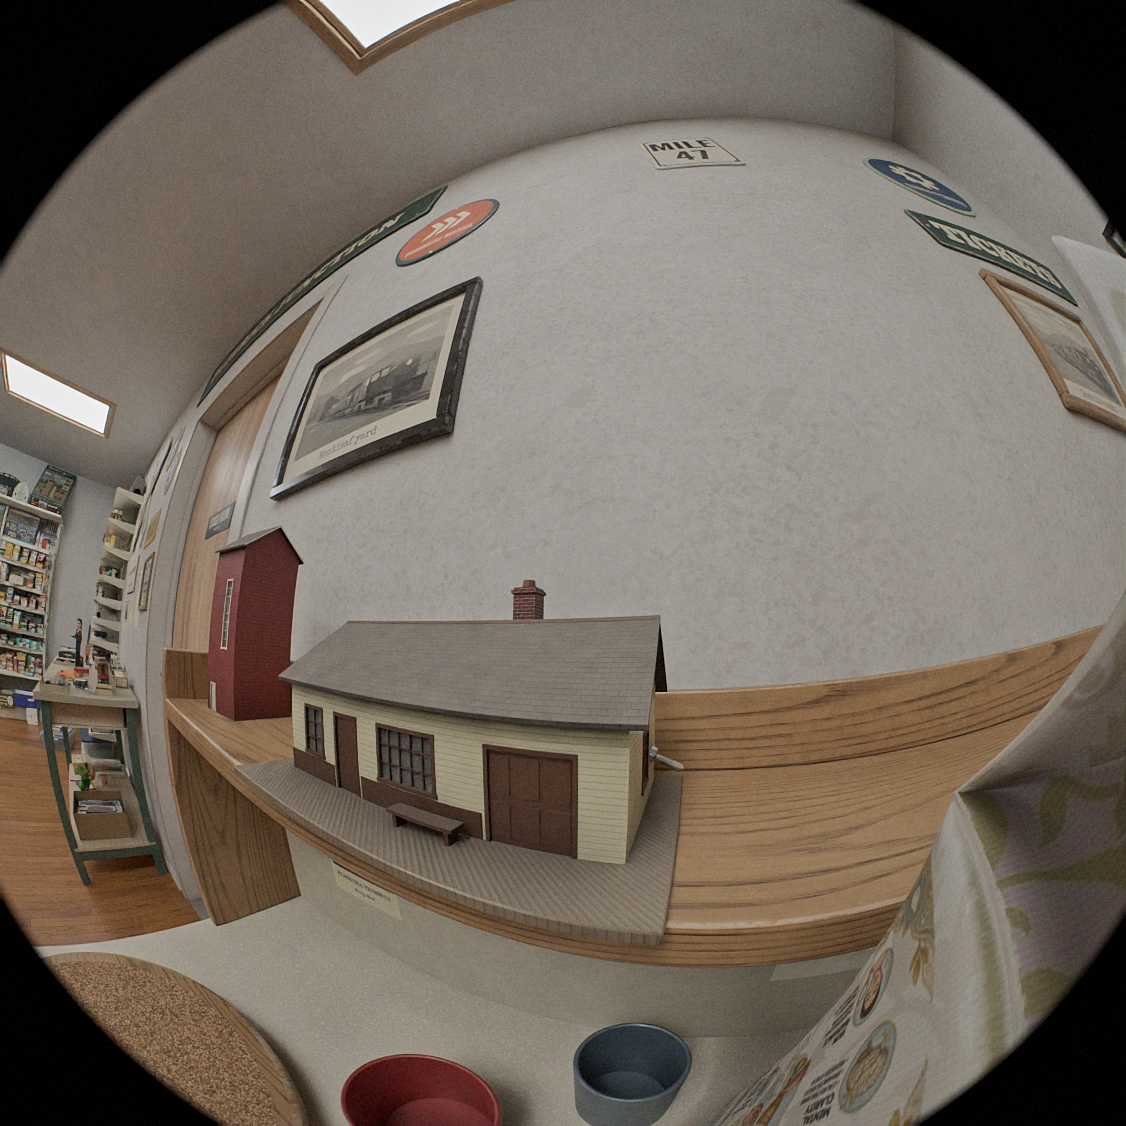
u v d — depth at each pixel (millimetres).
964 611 165
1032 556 139
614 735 101
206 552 784
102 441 1217
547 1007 169
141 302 544
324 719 139
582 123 489
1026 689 112
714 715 194
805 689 179
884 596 192
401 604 314
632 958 63
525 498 293
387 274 521
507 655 138
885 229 218
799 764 171
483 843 103
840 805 110
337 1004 127
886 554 196
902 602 186
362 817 107
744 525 234
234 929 157
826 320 235
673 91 339
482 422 326
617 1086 80
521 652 139
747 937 56
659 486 259
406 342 403
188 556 873
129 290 436
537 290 351
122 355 724
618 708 101
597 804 98
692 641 232
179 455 960
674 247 306
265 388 871
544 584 273
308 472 397
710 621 230
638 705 101
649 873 84
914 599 183
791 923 54
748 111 347
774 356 247
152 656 756
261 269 776
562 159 475
